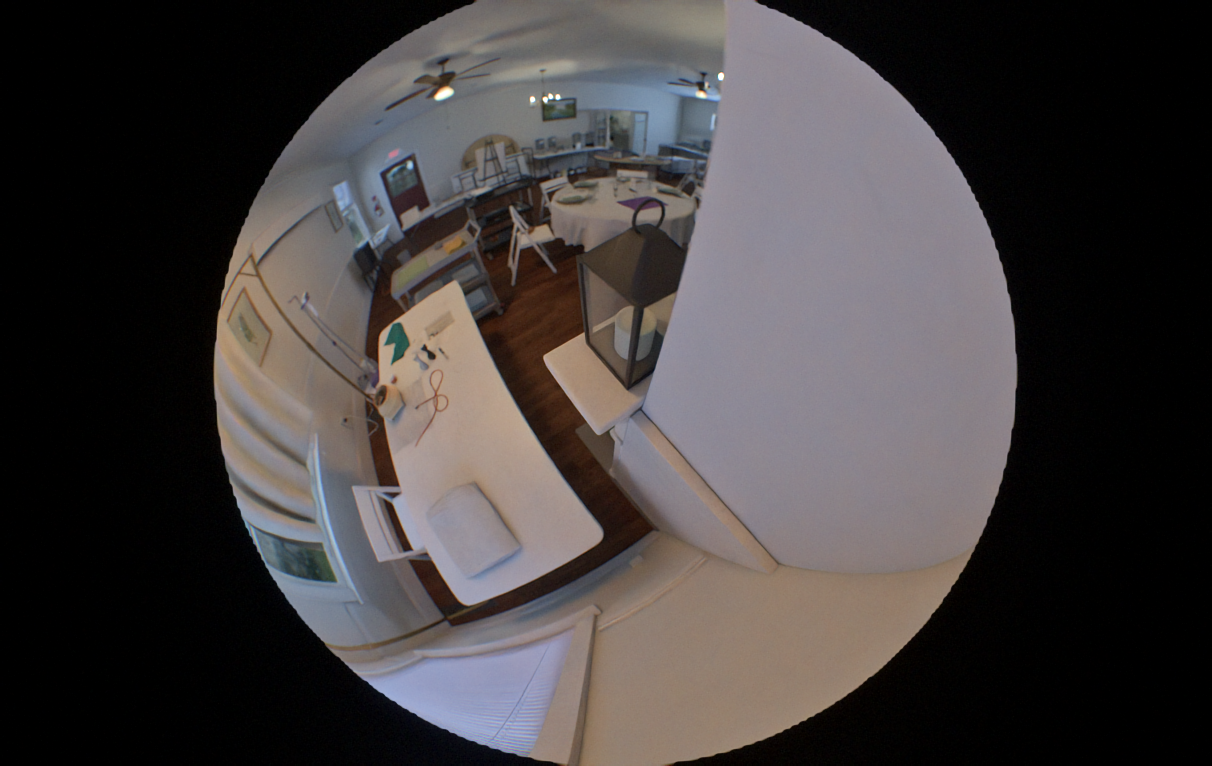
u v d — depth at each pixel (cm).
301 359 73.3
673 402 35.0
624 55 110.1
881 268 6.1
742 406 22.6
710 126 456.8
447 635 58.0
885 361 8.0
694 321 22.4
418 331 120.3
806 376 14.4
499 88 200.3
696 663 15.7
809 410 15.3
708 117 430.9
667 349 29.0
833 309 10.3
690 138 549.4
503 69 102.8
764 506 27.2
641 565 88.6
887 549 7.5
